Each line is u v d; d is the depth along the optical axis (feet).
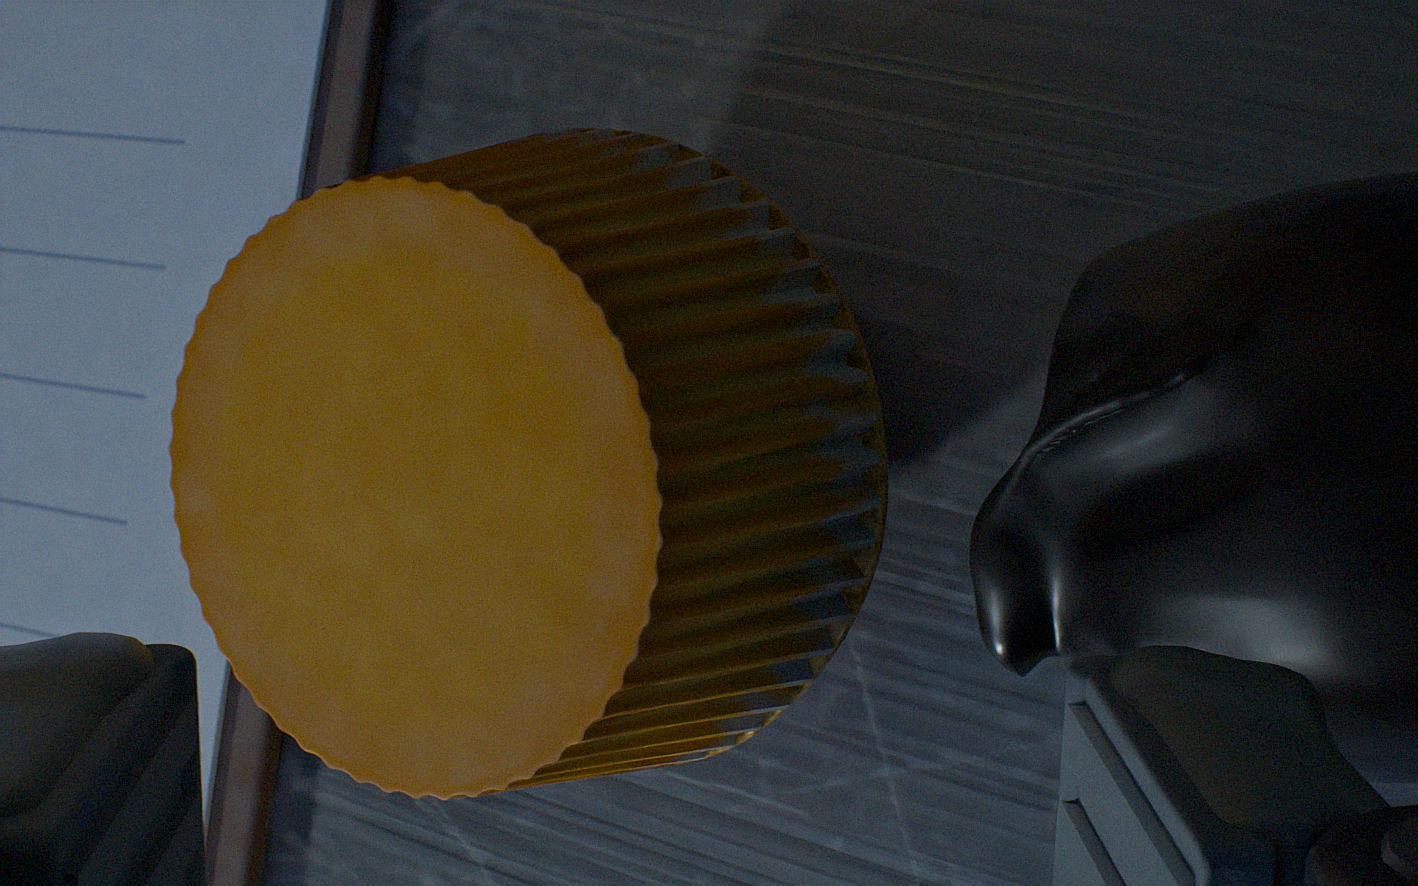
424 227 0.612
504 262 0.599
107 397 0.884
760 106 0.795
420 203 0.612
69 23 0.907
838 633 0.670
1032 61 0.755
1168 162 0.733
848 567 0.659
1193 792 0.347
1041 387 0.745
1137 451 0.545
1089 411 0.540
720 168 0.674
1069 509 0.561
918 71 0.771
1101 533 0.551
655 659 0.602
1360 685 0.509
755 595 0.622
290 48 0.860
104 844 0.340
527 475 0.603
